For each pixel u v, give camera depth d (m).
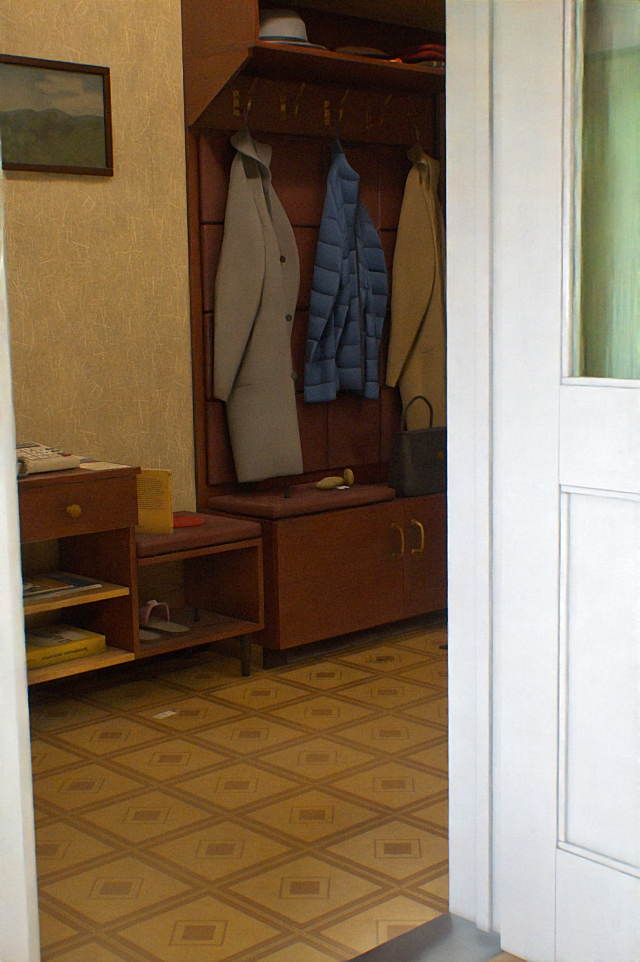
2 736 1.520
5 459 1.491
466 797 2.297
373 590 4.132
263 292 3.997
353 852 2.628
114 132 3.782
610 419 1.932
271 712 3.530
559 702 2.065
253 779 3.038
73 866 2.585
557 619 2.047
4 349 1.480
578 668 2.042
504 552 2.113
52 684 3.788
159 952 2.237
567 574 2.033
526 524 2.073
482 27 2.079
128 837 2.721
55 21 3.621
